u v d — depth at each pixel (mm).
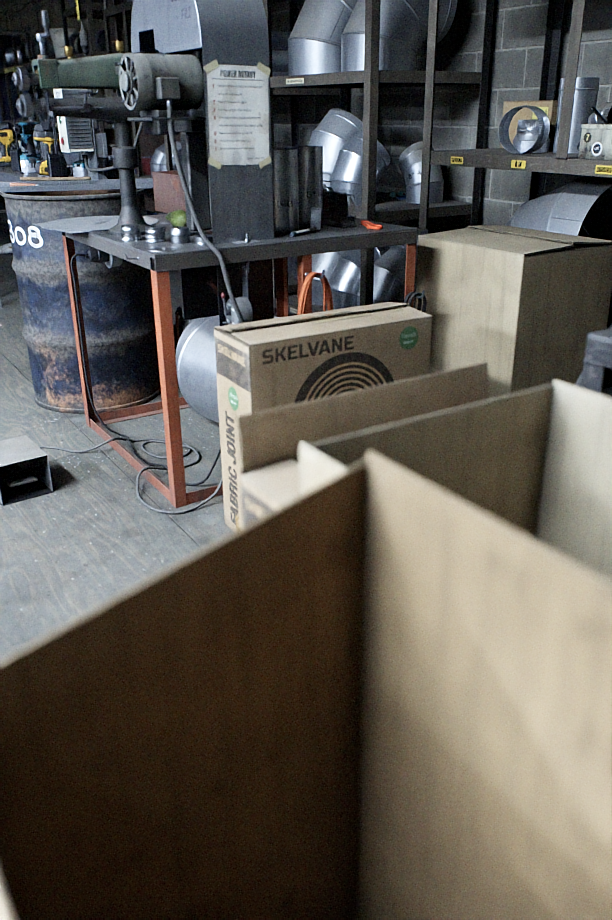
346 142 4281
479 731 793
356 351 2231
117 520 2502
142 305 3377
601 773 663
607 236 3509
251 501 1336
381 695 941
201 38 2197
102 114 2461
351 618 925
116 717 790
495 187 4281
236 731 886
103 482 2760
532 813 751
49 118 2364
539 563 669
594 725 658
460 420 1228
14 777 750
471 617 764
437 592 802
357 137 4221
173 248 2337
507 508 1362
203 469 2853
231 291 2350
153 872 893
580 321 2765
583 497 1320
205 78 2239
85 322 3237
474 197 4308
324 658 925
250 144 2374
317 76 4077
